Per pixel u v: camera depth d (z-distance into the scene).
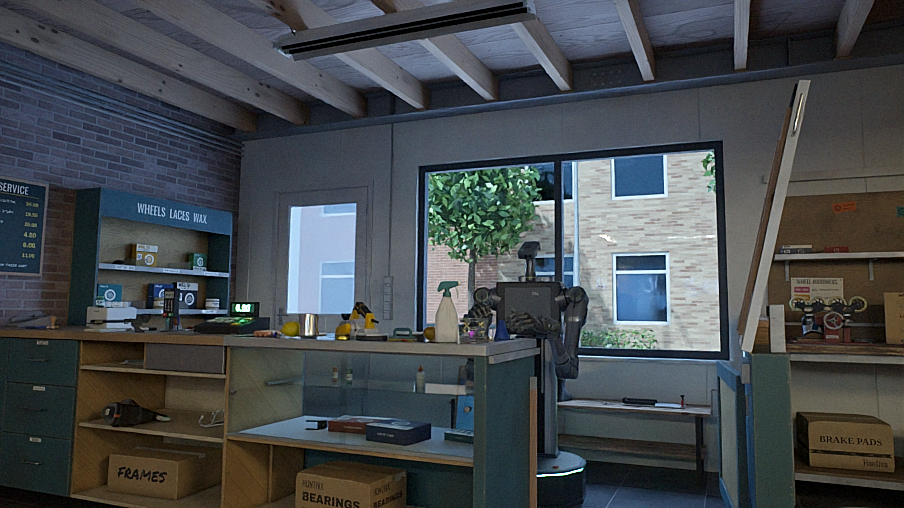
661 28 4.110
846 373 4.038
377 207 5.502
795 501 3.511
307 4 3.753
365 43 3.704
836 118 4.195
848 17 3.634
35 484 3.345
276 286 5.849
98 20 3.817
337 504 2.809
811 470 3.505
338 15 3.975
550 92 4.880
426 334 2.744
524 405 2.836
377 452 2.603
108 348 3.477
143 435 3.666
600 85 4.724
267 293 5.874
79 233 4.495
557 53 4.384
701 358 4.419
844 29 3.762
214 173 5.824
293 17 3.627
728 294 4.353
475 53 4.554
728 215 4.400
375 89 5.325
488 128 5.167
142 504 3.096
